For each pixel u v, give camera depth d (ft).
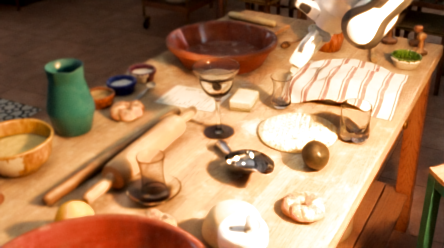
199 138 4.459
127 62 12.473
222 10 13.051
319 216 3.670
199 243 2.929
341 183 4.111
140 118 4.645
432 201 4.962
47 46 12.895
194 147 4.333
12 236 3.205
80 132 4.267
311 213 3.649
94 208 3.542
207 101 5.033
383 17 3.967
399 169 7.664
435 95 12.512
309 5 4.370
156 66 5.616
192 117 4.752
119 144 4.102
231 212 3.296
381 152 4.576
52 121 4.161
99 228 3.021
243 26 6.233
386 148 4.728
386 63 6.297
